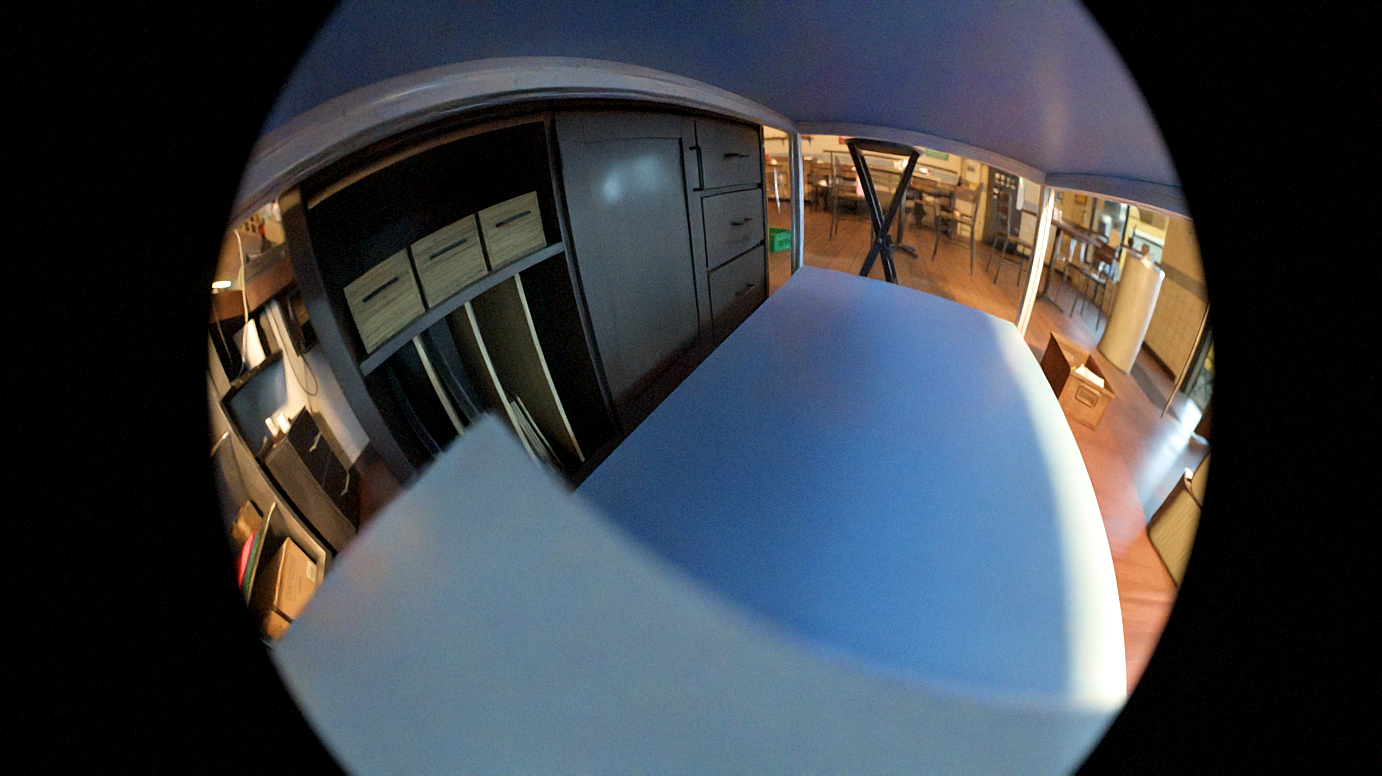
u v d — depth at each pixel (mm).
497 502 72
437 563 53
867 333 759
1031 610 170
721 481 455
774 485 438
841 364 658
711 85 476
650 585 56
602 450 713
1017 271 2348
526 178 464
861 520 368
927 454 429
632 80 330
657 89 376
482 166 463
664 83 392
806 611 287
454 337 654
